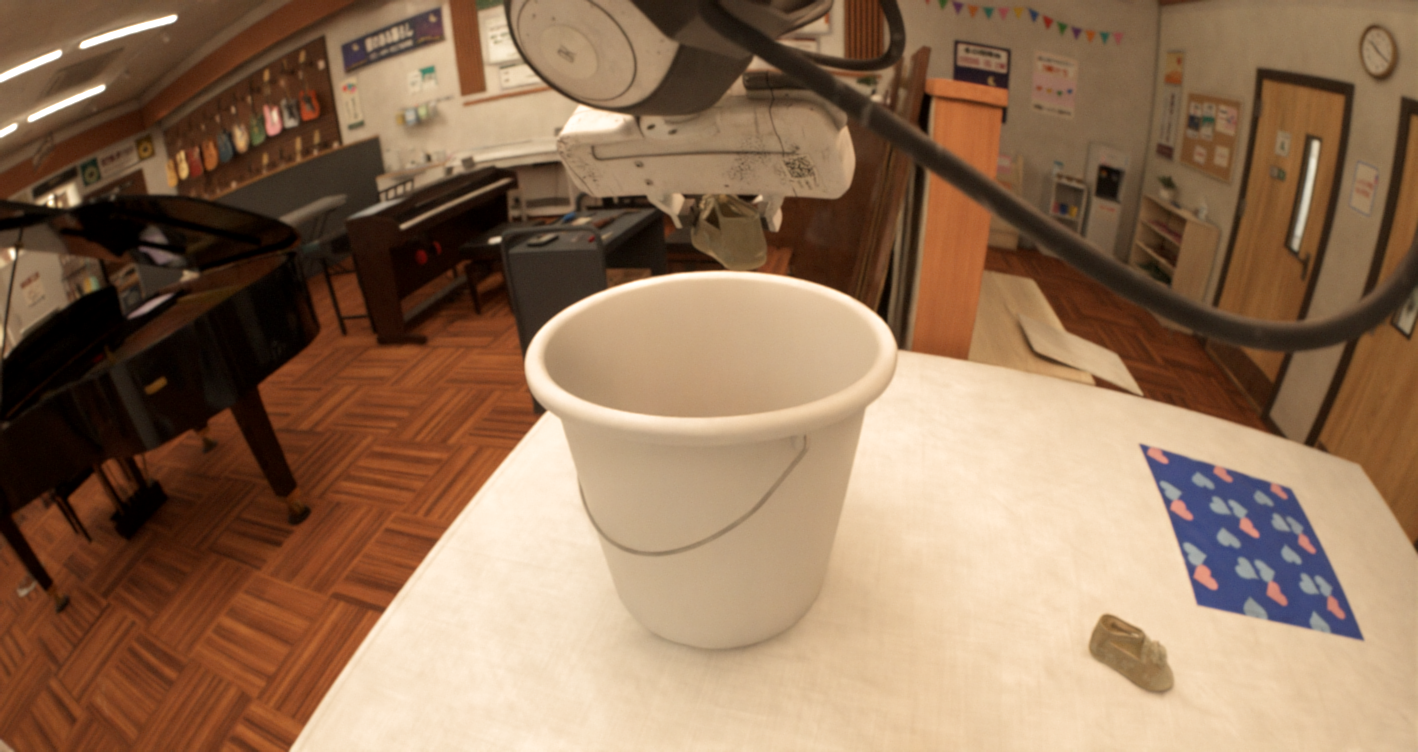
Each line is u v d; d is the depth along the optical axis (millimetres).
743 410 657
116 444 1345
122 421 1284
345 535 2044
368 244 2933
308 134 5527
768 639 585
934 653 559
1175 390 2672
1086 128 3804
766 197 373
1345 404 1703
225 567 1937
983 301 1388
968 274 946
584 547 694
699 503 428
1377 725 377
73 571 1953
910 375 971
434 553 697
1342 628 492
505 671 567
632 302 565
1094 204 3989
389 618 620
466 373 2957
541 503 757
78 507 2397
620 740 509
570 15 137
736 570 482
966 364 1003
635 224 2062
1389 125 901
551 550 692
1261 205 2219
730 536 453
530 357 449
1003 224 4428
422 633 604
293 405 2925
